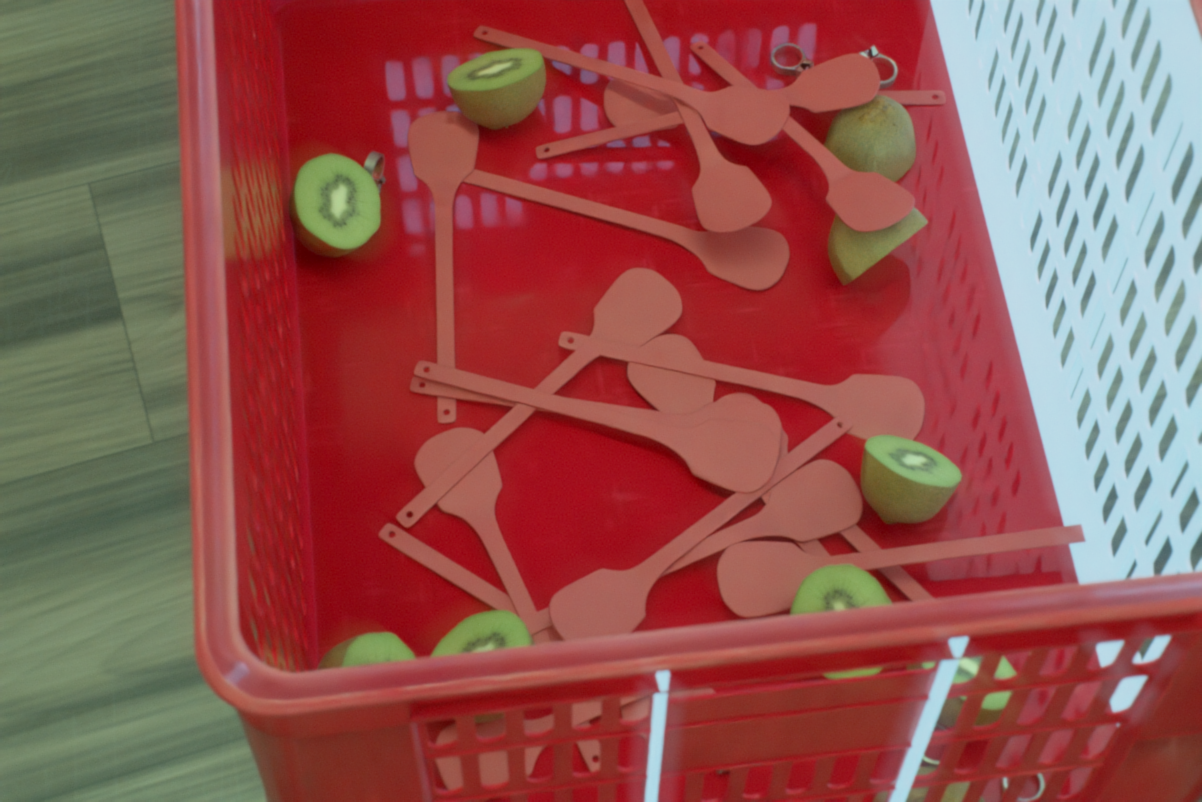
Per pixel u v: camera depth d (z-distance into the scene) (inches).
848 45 52.07
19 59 51.79
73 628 44.46
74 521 45.68
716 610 44.46
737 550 44.52
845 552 45.21
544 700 30.48
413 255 48.66
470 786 33.53
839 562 44.23
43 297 48.45
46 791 42.72
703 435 46.06
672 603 44.51
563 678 29.06
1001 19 46.78
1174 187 50.88
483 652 29.25
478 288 48.26
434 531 45.18
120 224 49.50
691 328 47.89
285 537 39.47
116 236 49.33
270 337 40.09
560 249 48.86
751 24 52.31
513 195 49.49
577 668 29.11
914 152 50.11
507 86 48.90
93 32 52.27
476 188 49.64
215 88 33.96
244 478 32.22
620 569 44.86
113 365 47.62
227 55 36.69
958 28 50.44
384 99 50.85
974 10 48.87
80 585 44.95
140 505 45.91
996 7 47.22
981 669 32.19
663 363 47.04
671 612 44.41
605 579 44.19
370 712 29.79
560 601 43.78
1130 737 35.22
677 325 47.92
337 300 47.99
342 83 51.05
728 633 29.49
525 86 49.17
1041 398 46.46
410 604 44.33
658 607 44.45
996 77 47.55
